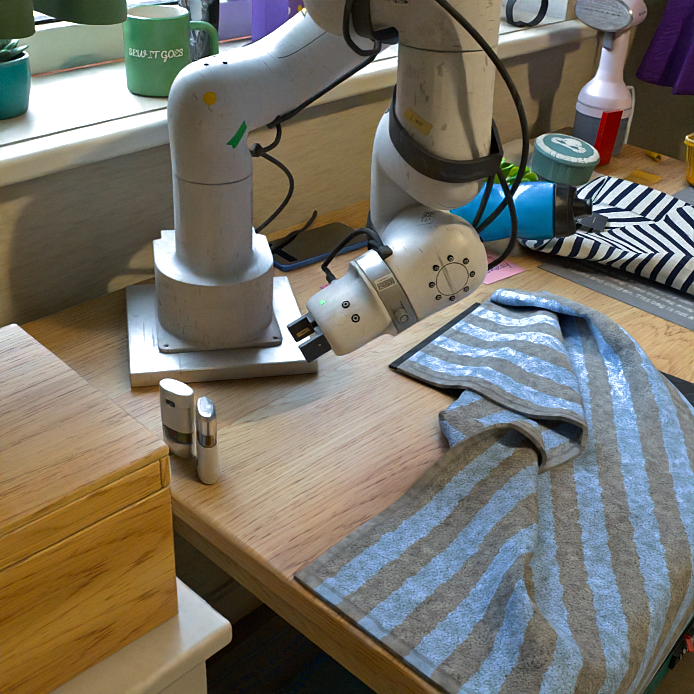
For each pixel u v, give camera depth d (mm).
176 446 817
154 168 1112
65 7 783
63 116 1038
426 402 921
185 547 1454
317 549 735
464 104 712
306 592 696
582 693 621
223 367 926
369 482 810
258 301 951
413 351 997
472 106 715
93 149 984
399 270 781
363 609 678
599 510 786
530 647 629
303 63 909
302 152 1294
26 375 660
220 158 868
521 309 1086
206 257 922
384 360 984
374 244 800
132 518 603
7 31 728
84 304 1054
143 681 629
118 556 608
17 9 723
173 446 820
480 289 1138
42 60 1174
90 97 1105
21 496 549
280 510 772
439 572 714
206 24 1108
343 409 903
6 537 532
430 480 796
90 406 632
